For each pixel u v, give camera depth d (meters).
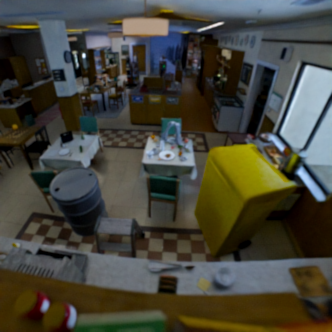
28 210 2.716
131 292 0.574
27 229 2.428
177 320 0.507
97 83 6.574
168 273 1.323
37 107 5.851
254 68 4.030
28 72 7.125
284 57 2.643
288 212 2.596
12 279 0.565
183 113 6.280
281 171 2.303
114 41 10.406
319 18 1.931
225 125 5.049
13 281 0.560
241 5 1.873
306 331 0.296
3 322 0.466
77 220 2.193
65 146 3.027
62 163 2.762
